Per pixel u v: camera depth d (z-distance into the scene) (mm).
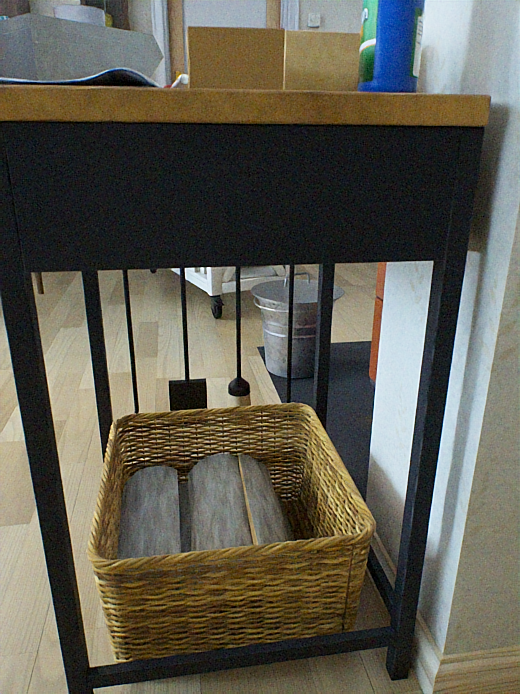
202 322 2018
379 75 452
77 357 1683
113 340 1830
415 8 435
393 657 662
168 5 3592
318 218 454
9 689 661
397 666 666
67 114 393
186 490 883
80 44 2580
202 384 983
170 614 631
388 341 746
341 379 1532
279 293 1462
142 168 418
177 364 1634
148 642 707
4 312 439
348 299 2327
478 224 513
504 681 648
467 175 461
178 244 443
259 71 427
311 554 626
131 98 396
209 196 433
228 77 426
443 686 633
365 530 637
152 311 2146
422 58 605
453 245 482
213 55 420
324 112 421
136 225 432
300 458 974
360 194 452
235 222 444
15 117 389
